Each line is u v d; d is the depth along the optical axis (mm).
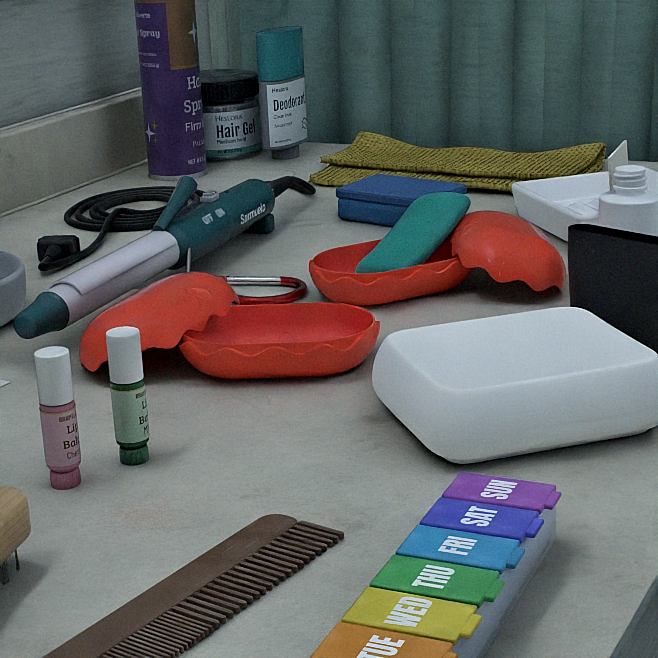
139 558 598
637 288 778
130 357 670
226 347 774
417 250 920
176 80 1246
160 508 643
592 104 1306
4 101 1191
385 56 1393
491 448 660
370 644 478
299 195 1201
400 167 1243
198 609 549
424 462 677
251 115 1342
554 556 584
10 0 1184
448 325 745
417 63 1370
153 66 1244
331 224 1105
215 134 1331
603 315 788
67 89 1265
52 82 1245
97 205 1178
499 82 1344
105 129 1292
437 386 664
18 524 576
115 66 1325
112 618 544
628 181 856
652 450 679
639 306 777
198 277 837
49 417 653
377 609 500
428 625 488
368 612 498
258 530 609
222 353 774
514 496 580
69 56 1262
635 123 1295
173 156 1267
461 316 880
